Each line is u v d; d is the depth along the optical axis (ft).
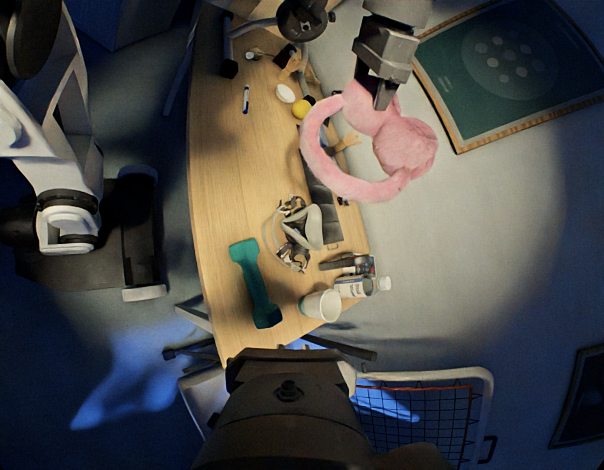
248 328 1.225
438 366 1.898
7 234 0.771
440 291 1.955
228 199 1.368
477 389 1.490
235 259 1.180
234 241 1.325
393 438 2.204
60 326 1.513
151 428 1.847
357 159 2.626
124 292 2.044
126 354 2.096
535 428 0.752
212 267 1.178
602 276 0.601
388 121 0.995
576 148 0.773
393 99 0.932
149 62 3.183
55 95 0.344
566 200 0.936
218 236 1.255
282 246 1.594
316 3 1.075
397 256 2.329
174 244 3.116
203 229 1.196
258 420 0.204
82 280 1.649
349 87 0.937
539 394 0.894
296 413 0.219
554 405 0.687
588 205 0.746
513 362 1.246
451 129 1.692
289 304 1.497
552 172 1.021
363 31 0.689
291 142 1.995
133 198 2.259
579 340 0.699
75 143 0.721
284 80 2.242
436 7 1.414
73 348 1.554
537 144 1.095
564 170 0.918
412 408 2.067
